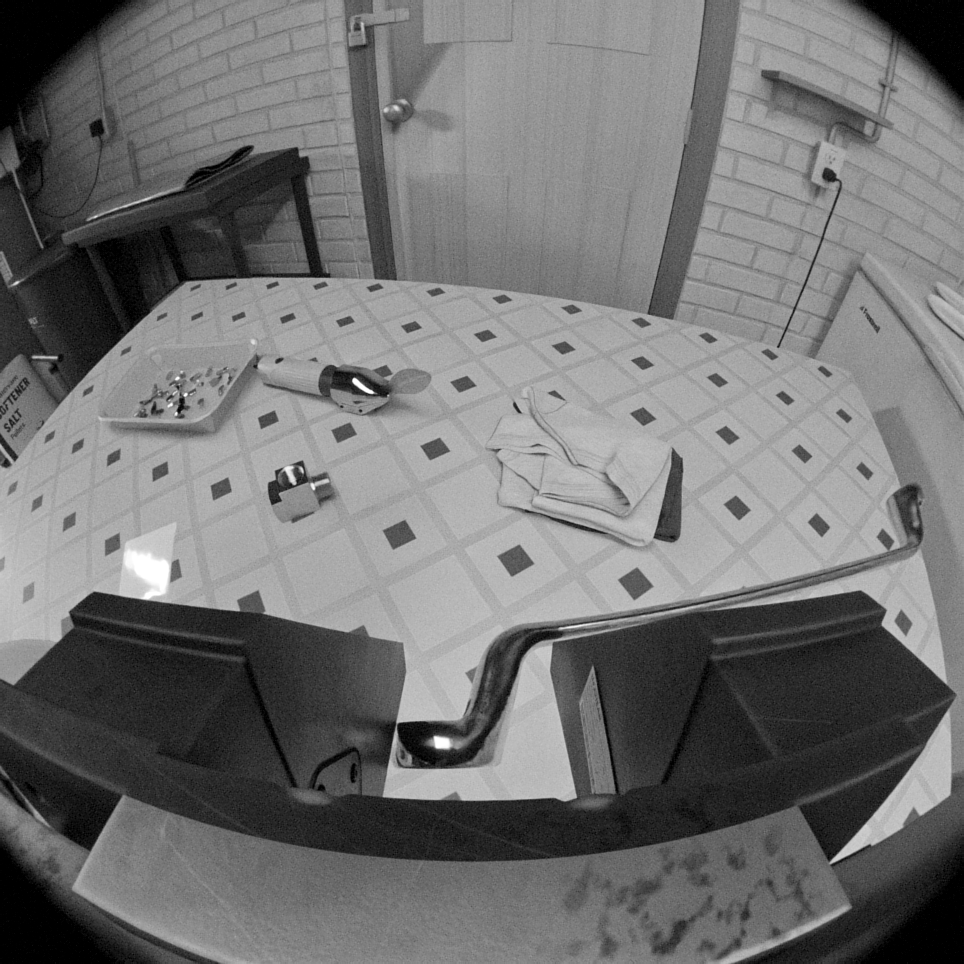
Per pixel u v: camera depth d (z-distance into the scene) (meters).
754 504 0.456
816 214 0.820
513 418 0.504
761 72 0.599
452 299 0.701
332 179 1.063
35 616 0.341
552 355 0.607
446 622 0.378
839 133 0.635
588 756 0.076
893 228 0.744
